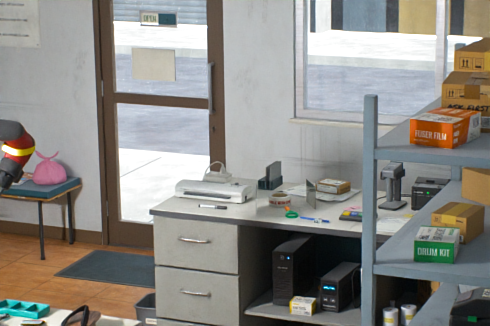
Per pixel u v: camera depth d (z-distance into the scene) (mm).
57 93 8312
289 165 7769
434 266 3861
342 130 7577
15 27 8317
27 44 8311
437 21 7224
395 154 3774
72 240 8459
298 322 6377
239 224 5811
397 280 6103
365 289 3914
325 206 5978
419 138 3835
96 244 8453
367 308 3926
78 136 8325
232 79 7786
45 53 8277
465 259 3922
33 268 7989
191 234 5936
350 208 5936
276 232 6281
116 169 8287
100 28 8097
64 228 8529
